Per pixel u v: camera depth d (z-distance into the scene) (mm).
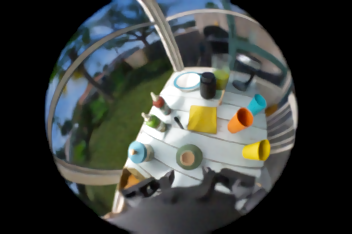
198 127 317
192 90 415
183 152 250
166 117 413
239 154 188
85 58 104
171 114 411
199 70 712
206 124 309
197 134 308
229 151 216
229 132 252
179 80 509
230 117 279
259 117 199
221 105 325
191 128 321
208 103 359
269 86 265
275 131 338
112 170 297
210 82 280
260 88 390
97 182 150
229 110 296
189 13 192
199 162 220
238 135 227
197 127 319
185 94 447
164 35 434
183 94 453
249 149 141
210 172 70
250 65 152
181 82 490
